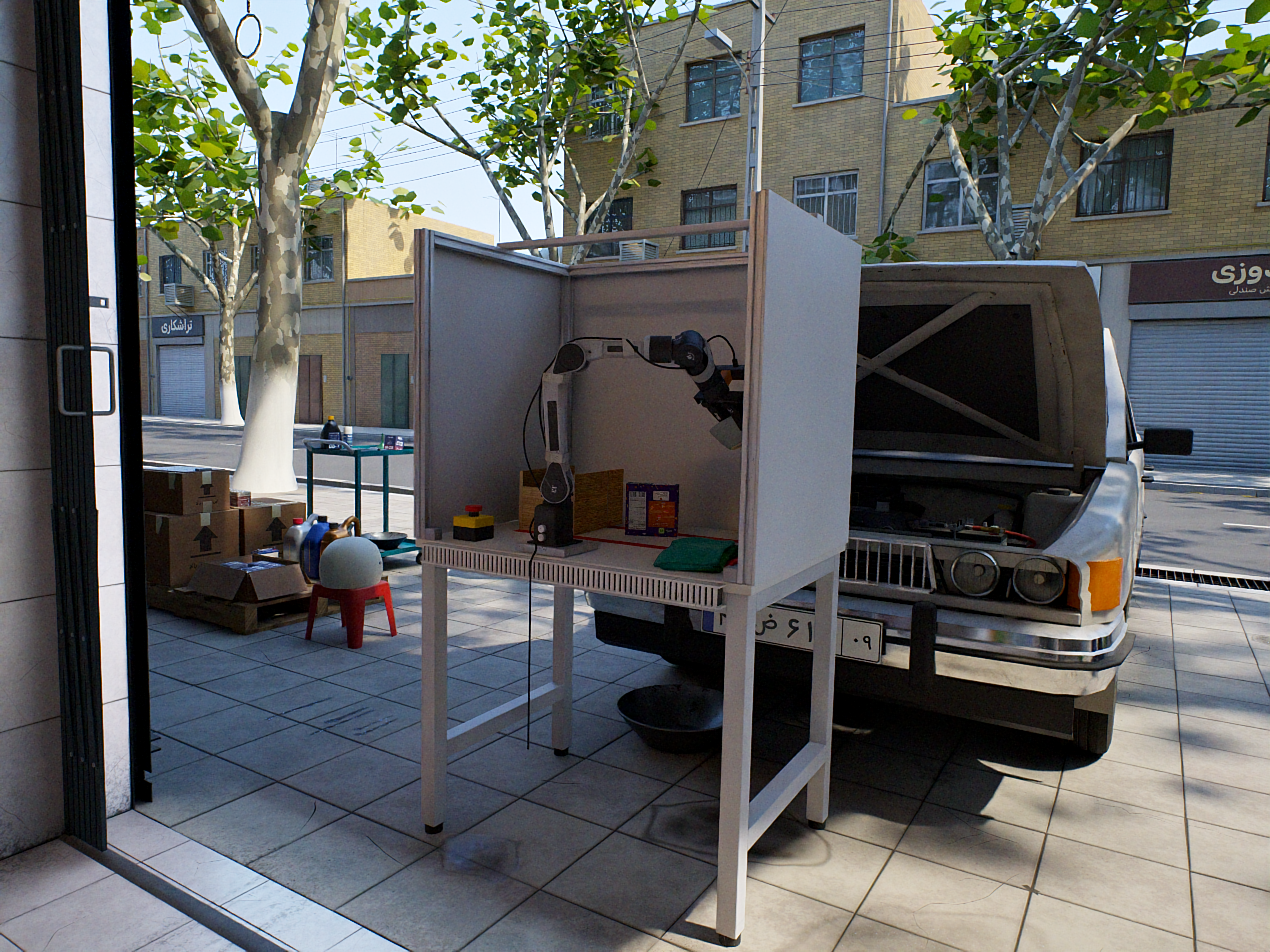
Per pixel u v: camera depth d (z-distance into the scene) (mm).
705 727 2713
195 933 1643
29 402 1869
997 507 3040
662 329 2290
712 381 1820
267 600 3745
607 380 2389
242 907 1729
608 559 1777
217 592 3713
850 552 2469
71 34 1751
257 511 4328
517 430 2289
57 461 1896
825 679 2062
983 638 2078
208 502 4117
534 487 2123
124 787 2102
